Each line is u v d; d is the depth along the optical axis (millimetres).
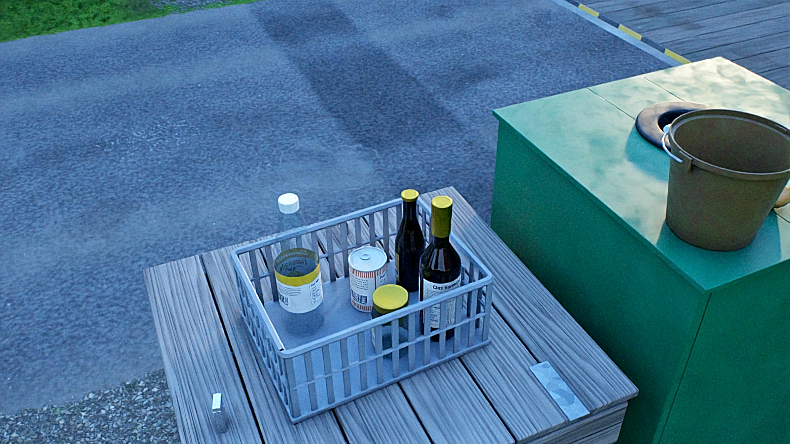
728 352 1305
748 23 4746
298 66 4292
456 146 3497
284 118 3760
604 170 1410
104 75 4235
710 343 1254
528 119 1585
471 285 1206
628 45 4473
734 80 1730
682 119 1225
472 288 1205
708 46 4445
